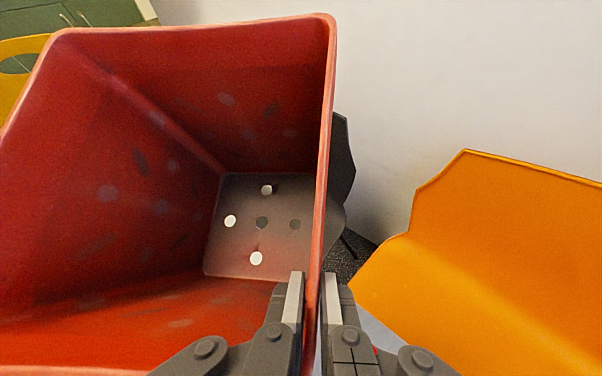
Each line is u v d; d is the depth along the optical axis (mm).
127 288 221
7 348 137
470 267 695
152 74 208
